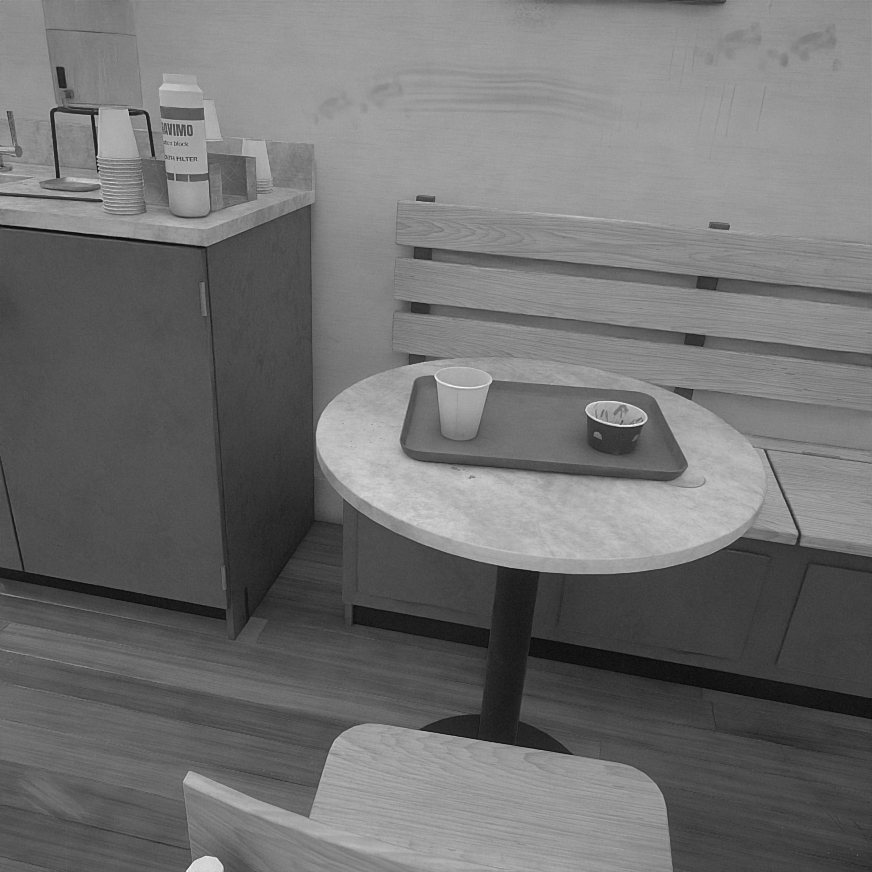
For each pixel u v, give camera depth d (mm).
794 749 1535
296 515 2022
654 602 1567
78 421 1530
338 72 1689
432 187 1751
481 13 1585
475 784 878
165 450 1517
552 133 1653
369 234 1827
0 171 1747
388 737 932
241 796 444
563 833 828
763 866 1299
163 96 1292
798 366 1688
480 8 1581
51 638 1695
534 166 1688
